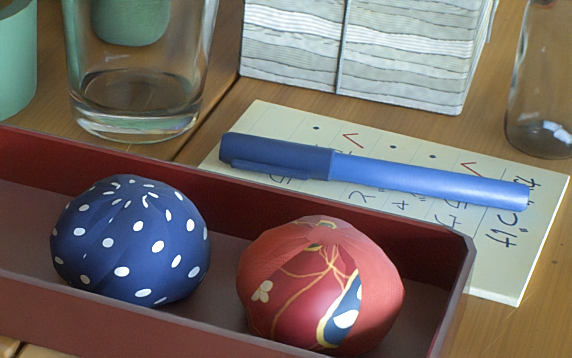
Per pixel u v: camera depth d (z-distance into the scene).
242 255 0.518
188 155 0.637
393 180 0.602
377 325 0.499
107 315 0.494
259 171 0.612
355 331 0.497
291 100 0.684
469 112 0.680
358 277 0.495
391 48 0.666
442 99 0.671
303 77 0.690
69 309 0.499
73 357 0.513
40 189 0.601
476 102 0.689
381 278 0.498
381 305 0.496
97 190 0.529
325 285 0.490
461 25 0.649
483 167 0.629
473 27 0.649
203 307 0.535
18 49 0.649
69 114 0.666
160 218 0.516
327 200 0.552
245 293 0.513
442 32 0.654
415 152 0.638
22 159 0.597
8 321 0.514
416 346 0.519
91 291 0.518
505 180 0.620
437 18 0.651
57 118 0.663
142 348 0.496
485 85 0.704
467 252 0.525
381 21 0.661
